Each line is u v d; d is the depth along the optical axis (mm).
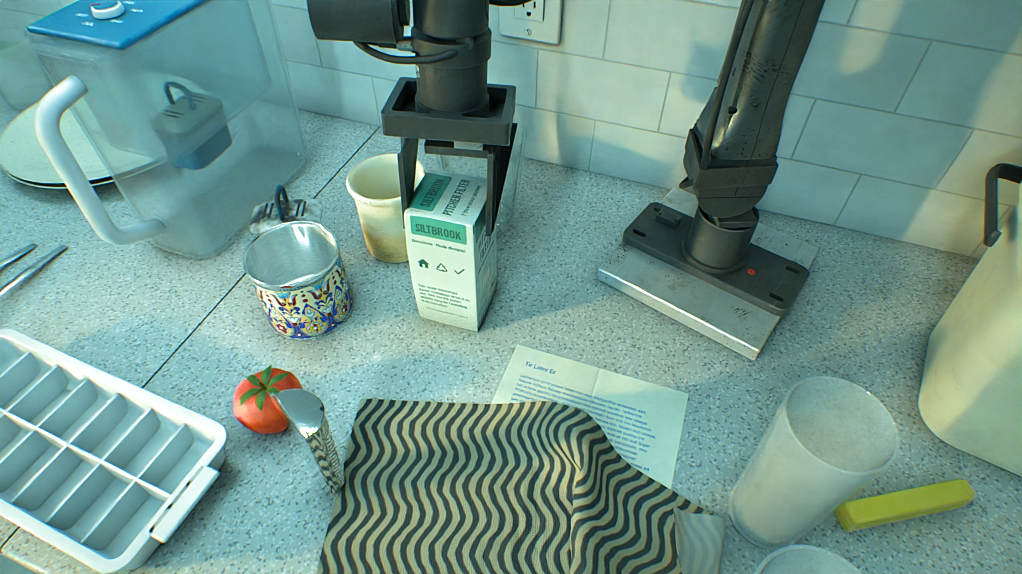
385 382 556
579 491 457
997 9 506
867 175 651
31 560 444
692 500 482
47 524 432
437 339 590
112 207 721
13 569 1293
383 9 405
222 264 657
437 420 528
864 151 634
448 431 521
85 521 461
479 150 473
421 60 427
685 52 626
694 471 499
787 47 443
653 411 537
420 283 567
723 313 593
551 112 733
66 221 704
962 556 452
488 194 493
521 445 510
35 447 489
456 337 592
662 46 630
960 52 538
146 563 444
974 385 465
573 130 740
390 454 506
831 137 636
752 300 598
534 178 766
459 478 492
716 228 582
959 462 505
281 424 500
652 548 455
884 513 454
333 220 708
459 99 456
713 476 496
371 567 444
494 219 522
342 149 805
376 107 820
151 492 465
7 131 779
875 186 657
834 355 581
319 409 405
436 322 605
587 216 717
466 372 564
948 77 556
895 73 570
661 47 631
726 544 459
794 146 657
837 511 470
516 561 448
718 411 538
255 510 473
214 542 456
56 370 528
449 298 571
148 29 500
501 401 543
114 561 411
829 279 650
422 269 551
